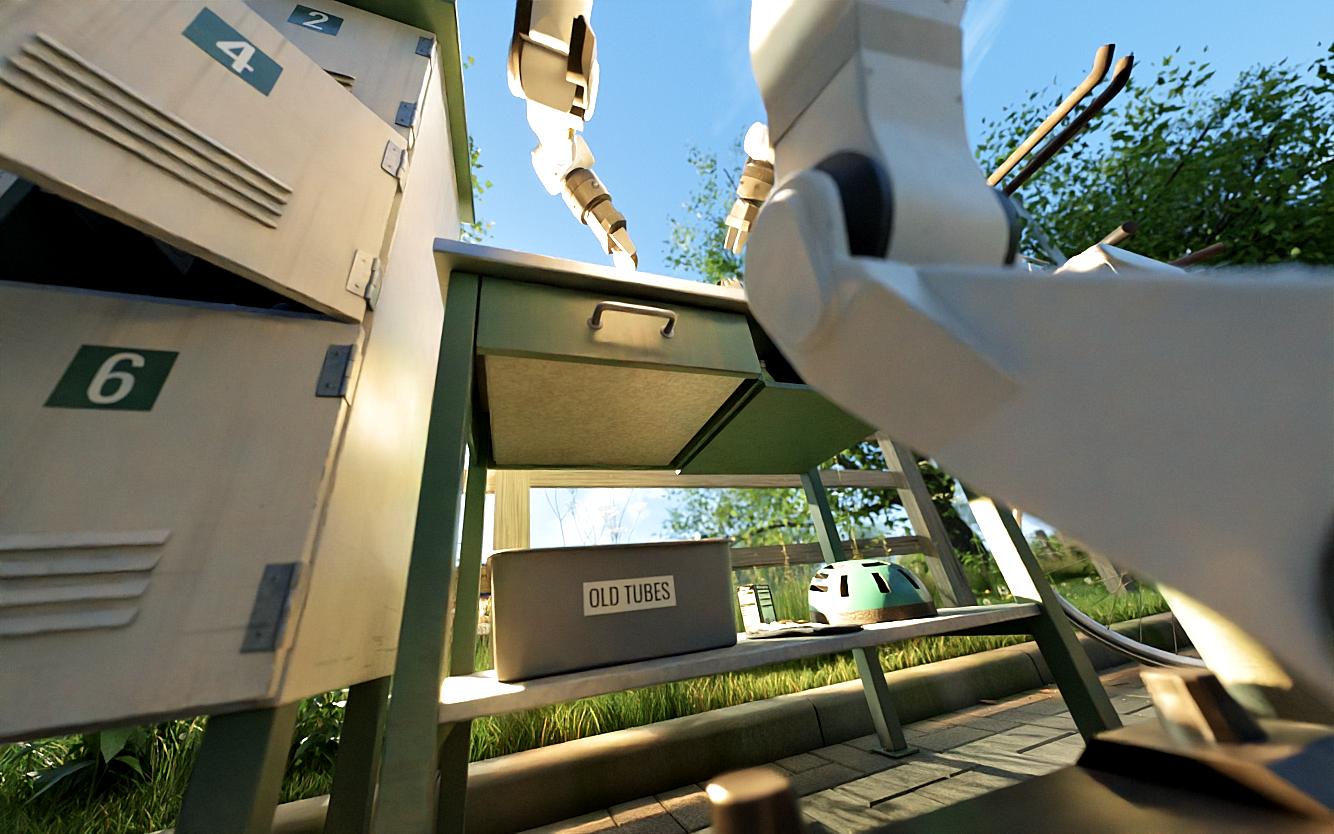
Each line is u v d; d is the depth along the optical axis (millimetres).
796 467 1119
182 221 393
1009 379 192
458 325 541
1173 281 144
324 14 772
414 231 730
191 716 329
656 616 539
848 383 260
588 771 827
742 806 179
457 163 1134
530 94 626
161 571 348
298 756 964
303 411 442
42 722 292
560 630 493
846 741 1002
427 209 824
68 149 345
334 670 453
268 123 497
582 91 618
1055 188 4418
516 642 473
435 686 363
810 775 832
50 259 503
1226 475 133
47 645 309
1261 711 592
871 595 664
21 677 298
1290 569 122
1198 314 139
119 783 919
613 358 595
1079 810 243
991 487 203
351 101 615
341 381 463
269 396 438
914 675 1175
